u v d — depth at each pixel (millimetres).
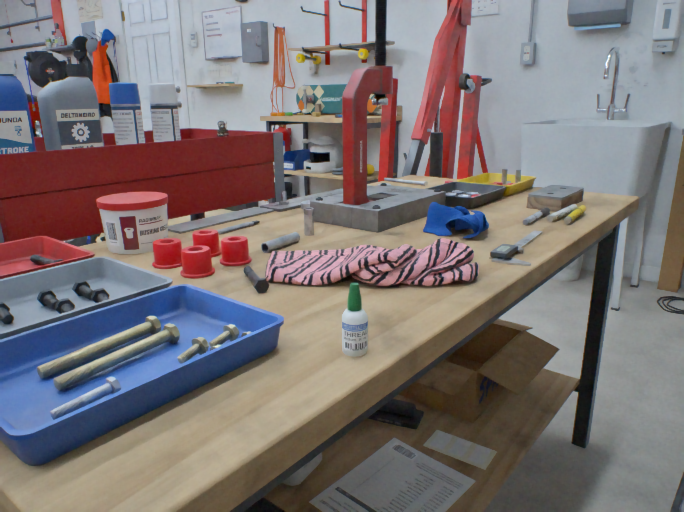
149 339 556
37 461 388
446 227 1015
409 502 1073
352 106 1045
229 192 1430
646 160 2443
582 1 2757
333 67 4000
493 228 1079
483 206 1292
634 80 2805
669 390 1881
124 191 1199
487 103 3327
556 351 1439
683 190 2675
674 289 2803
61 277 747
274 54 4211
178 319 644
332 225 1117
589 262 3154
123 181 1191
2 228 1021
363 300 707
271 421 445
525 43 3055
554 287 2892
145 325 590
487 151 3399
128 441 421
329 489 1111
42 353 545
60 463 397
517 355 1383
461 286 755
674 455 1544
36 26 8609
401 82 3671
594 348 1489
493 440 1265
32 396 481
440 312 665
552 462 1520
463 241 986
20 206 1038
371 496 1090
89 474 385
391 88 1112
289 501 1081
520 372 1317
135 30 5446
